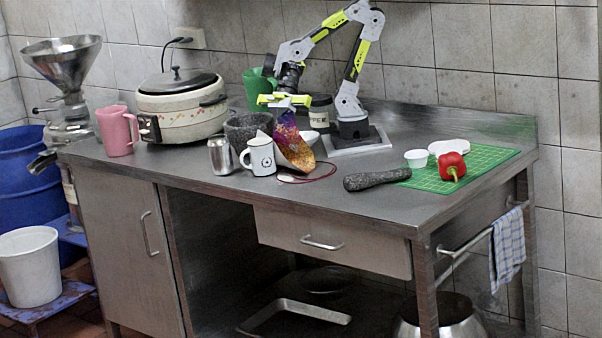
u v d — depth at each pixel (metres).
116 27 3.844
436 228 2.369
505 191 2.707
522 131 2.718
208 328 3.204
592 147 2.618
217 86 3.119
